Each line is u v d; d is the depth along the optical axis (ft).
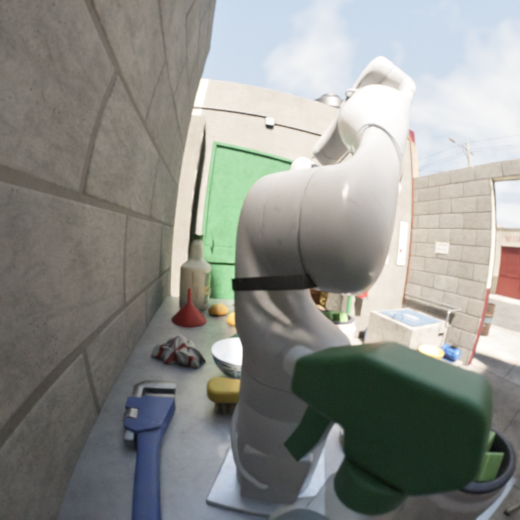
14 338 0.345
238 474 0.587
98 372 0.894
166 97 1.647
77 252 0.754
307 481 0.541
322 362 0.248
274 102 7.643
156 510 0.365
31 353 0.412
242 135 7.512
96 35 0.398
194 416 0.992
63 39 0.262
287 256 0.472
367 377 0.196
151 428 0.743
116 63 0.646
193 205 7.377
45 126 0.389
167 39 1.088
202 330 2.204
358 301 9.385
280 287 0.476
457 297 7.073
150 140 1.547
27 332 0.410
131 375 1.221
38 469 0.235
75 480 0.365
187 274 2.719
